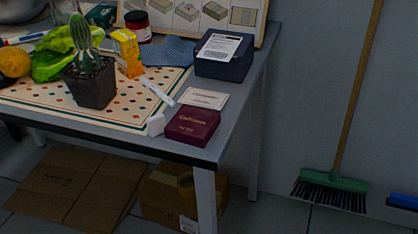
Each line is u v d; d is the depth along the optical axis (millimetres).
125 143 735
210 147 713
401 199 1322
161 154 720
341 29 1071
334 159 1386
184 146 717
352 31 1064
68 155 1797
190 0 1017
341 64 1139
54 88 875
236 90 852
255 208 1568
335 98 1221
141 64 895
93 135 753
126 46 842
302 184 1429
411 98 1134
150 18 1059
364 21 1036
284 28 1126
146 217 1525
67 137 1869
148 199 1428
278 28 1080
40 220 1547
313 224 1502
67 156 1792
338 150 1282
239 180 1640
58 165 1751
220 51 837
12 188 1681
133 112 799
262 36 976
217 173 1508
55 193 1622
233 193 1630
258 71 910
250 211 1557
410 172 1309
